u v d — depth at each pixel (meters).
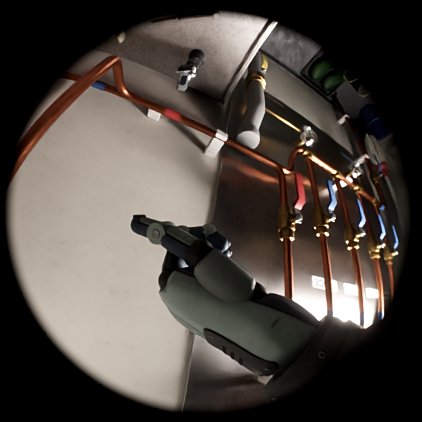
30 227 0.202
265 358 0.072
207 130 0.334
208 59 0.383
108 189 0.269
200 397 0.202
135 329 0.212
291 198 0.449
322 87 1.067
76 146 0.272
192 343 0.232
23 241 0.192
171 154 0.348
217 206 0.339
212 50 0.365
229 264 0.095
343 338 0.066
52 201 0.227
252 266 0.319
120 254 0.241
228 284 0.088
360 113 1.146
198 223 0.312
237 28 0.315
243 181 0.398
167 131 0.367
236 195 0.372
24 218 0.202
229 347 0.082
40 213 0.214
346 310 0.381
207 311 0.086
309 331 0.075
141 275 0.242
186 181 0.337
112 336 0.198
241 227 0.344
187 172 0.347
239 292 0.086
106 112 0.323
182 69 0.320
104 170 0.278
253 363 0.075
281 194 0.358
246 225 0.351
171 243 0.105
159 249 0.267
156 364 0.205
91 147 0.283
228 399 0.213
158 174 0.317
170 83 0.441
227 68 0.396
